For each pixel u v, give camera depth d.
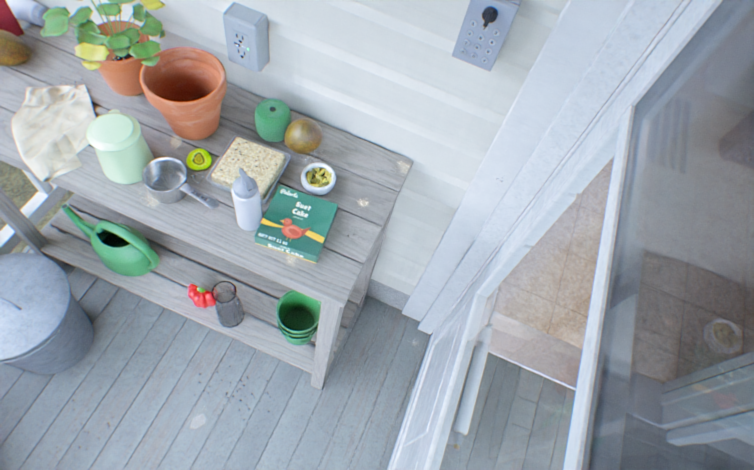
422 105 1.025
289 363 1.603
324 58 1.023
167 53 1.025
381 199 1.097
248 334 1.610
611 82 0.785
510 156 1.035
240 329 1.614
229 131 1.123
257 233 0.981
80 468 1.513
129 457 1.544
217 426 1.620
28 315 1.364
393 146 1.159
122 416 1.594
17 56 1.089
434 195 1.248
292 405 1.682
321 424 1.667
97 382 1.630
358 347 1.805
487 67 0.843
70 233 1.687
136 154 0.977
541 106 0.907
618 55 0.746
